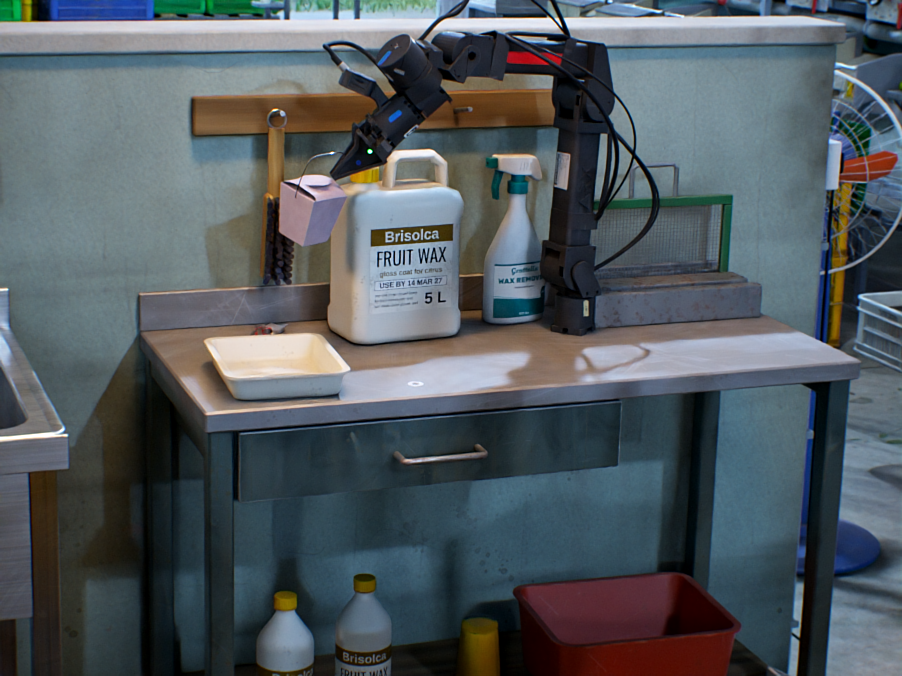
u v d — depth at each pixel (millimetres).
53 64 2768
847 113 9130
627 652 2934
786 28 3162
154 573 2976
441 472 2653
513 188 2964
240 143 2896
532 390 2667
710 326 3026
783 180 3246
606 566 3314
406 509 3149
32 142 2785
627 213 3087
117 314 2894
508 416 2668
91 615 3001
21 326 2847
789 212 3266
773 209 3254
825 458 2888
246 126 2874
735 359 2836
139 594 3020
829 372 2835
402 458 2592
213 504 2554
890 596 4140
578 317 2941
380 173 2987
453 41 2694
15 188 2793
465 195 3047
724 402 3315
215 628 2600
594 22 3105
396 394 2611
